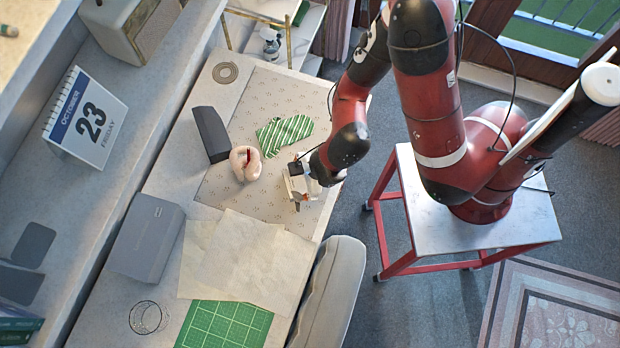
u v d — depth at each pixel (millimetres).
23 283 729
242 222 1263
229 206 1279
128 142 812
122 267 1118
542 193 1309
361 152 1038
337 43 2192
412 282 1942
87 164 797
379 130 2177
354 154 1038
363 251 1203
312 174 1172
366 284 1940
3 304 688
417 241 1264
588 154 2134
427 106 770
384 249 1784
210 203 1282
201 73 1422
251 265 1220
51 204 774
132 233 1146
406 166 1338
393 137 2165
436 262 1970
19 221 765
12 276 733
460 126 823
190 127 1360
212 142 1275
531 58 2099
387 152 2140
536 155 947
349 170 2111
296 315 1316
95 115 762
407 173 1330
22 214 769
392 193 1859
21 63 475
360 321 1890
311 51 2325
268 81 1411
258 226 1257
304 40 1732
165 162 1323
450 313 1899
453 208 1283
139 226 1152
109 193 781
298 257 1230
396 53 724
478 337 1867
